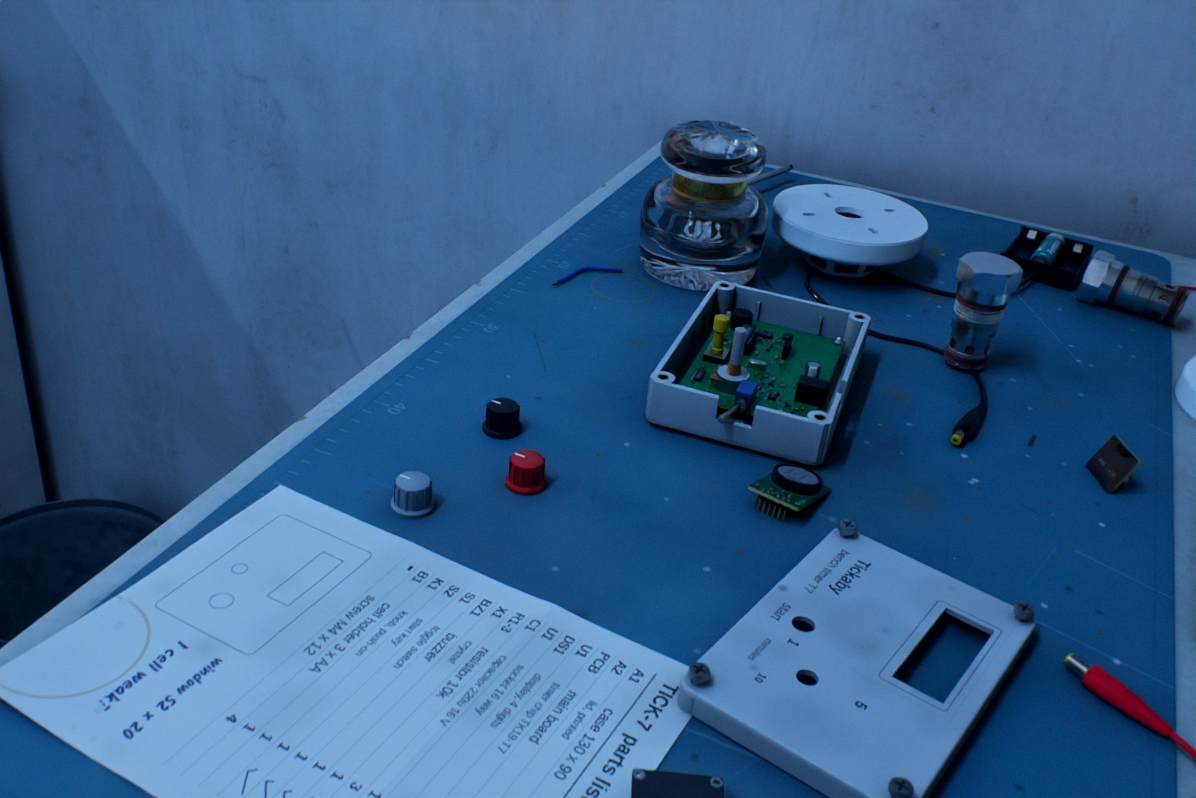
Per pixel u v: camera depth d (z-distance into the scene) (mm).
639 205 840
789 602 463
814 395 586
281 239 1211
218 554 472
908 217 765
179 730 393
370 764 388
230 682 414
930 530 532
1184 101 831
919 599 473
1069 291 778
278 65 1117
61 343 1417
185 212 1246
